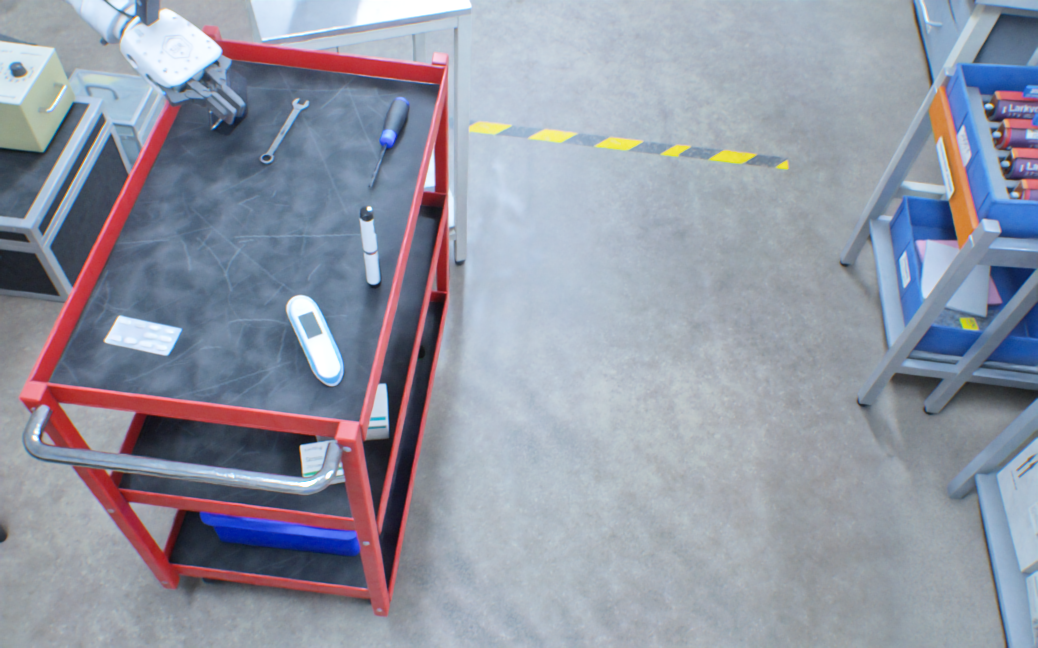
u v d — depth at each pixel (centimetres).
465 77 191.5
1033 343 202.1
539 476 208.6
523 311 235.3
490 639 186.9
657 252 249.3
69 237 223.0
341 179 146.7
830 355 232.6
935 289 188.2
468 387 221.2
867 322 239.4
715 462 213.1
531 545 199.0
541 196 259.0
